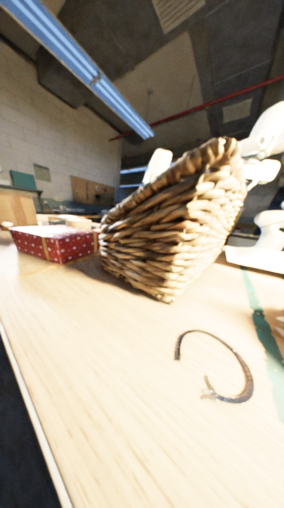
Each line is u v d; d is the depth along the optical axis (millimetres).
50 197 2339
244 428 84
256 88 1404
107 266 261
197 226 140
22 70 1597
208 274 311
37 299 184
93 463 69
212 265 373
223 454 74
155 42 1158
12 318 151
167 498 62
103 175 3010
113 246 227
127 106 1698
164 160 532
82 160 2529
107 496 61
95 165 2771
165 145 3377
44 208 2330
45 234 294
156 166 544
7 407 500
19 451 413
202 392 100
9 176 1845
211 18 993
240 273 332
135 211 168
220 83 1454
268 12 943
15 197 644
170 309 185
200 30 1252
